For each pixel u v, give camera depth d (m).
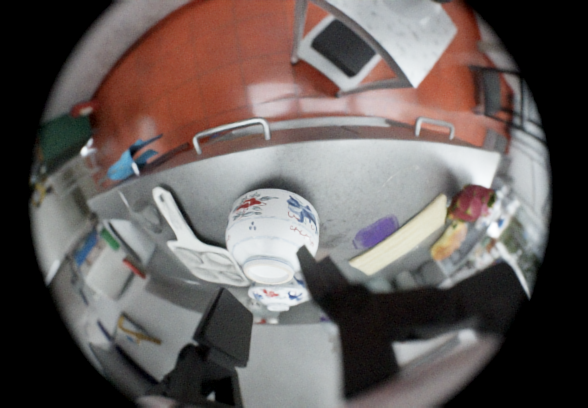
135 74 0.506
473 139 0.755
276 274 0.137
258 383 0.187
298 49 0.463
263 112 0.852
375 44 0.180
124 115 0.689
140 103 0.677
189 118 0.833
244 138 0.276
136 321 0.263
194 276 0.364
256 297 0.220
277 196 0.140
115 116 0.660
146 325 0.271
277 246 0.120
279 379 0.203
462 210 0.144
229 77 0.702
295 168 0.162
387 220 0.211
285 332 0.349
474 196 0.118
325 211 0.198
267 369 0.234
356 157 0.153
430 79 0.579
